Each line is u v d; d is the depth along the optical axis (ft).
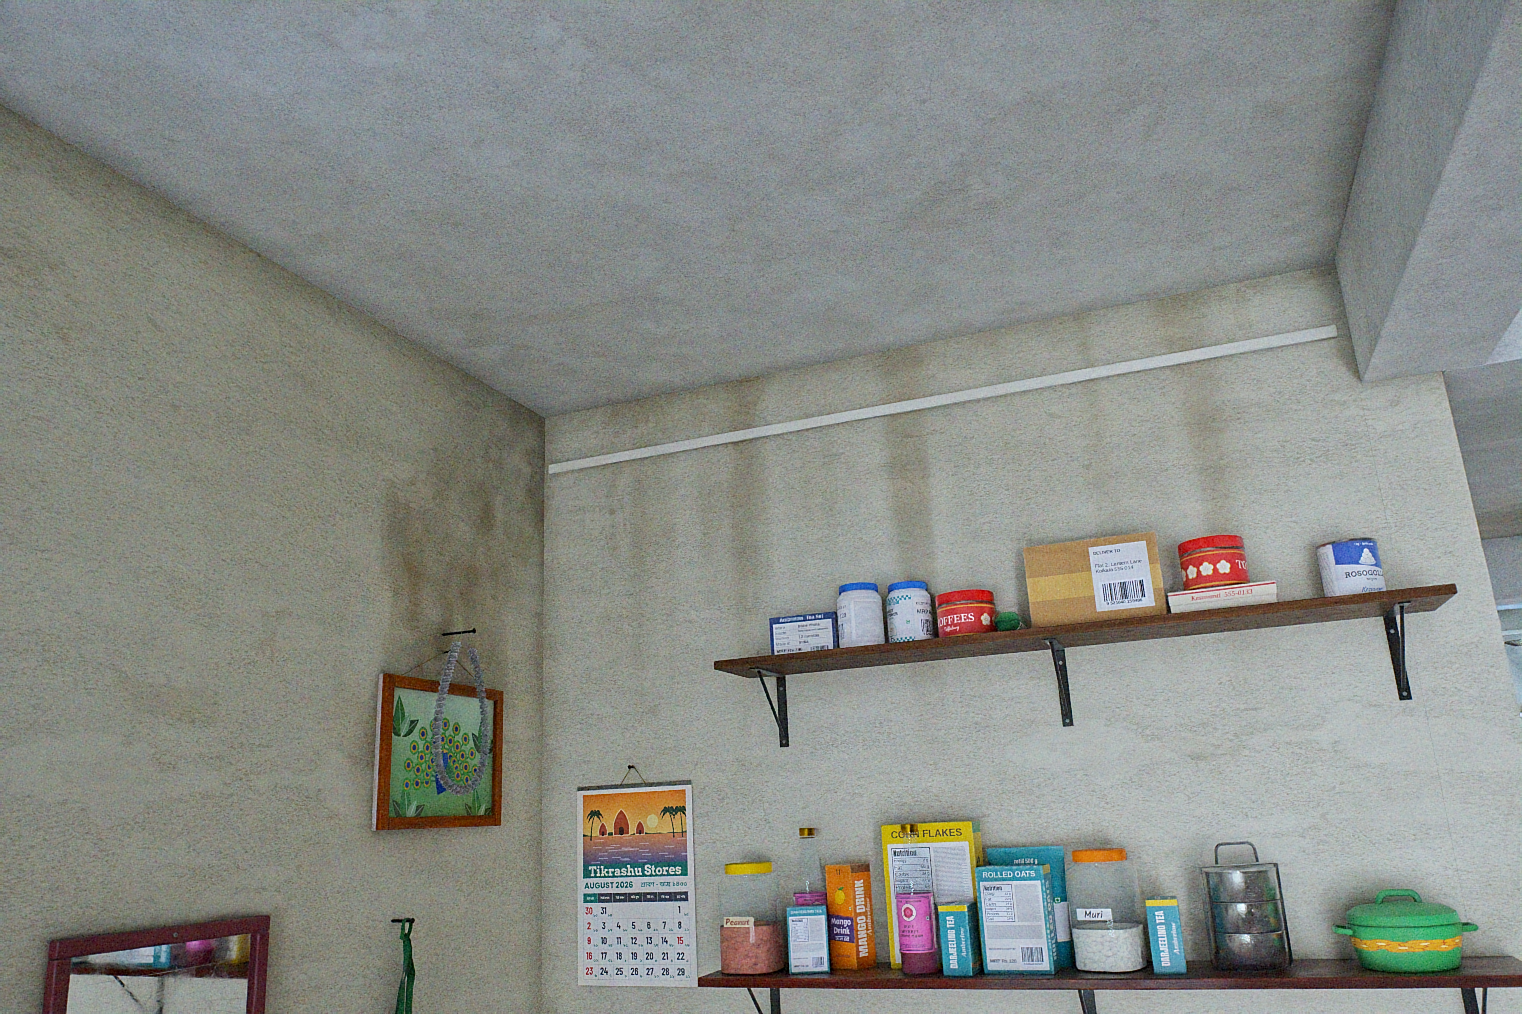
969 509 7.889
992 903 6.688
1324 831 6.581
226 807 5.777
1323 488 7.049
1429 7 4.430
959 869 7.001
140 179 5.773
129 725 5.309
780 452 8.559
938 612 7.415
